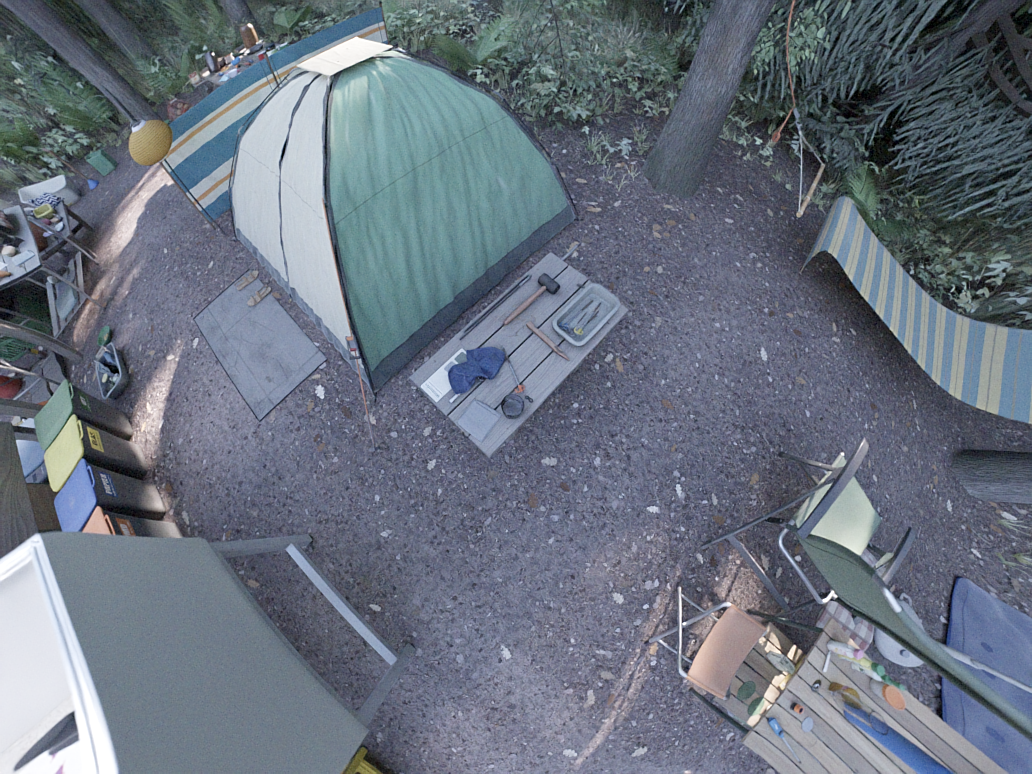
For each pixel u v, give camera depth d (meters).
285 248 1.741
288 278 1.907
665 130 2.116
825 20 1.640
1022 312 1.947
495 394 1.408
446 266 1.795
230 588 0.873
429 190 1.556
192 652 0.560
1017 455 1.501
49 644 0.562
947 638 1.327
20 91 3.141
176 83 3.314
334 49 1.249
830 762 0.759
